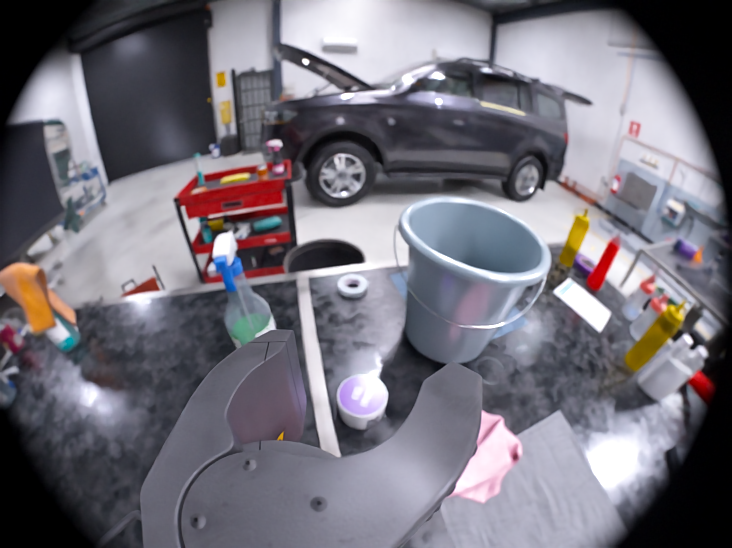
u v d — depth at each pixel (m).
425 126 2.601
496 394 0.458
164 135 5.302
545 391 0.444
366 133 2.524
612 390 0.405
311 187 2.824
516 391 0.457
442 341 0.472
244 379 0.090
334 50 5.172
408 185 3.778
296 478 0.055
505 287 0.355
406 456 0.061
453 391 0.089
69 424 0.307
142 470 0.294
